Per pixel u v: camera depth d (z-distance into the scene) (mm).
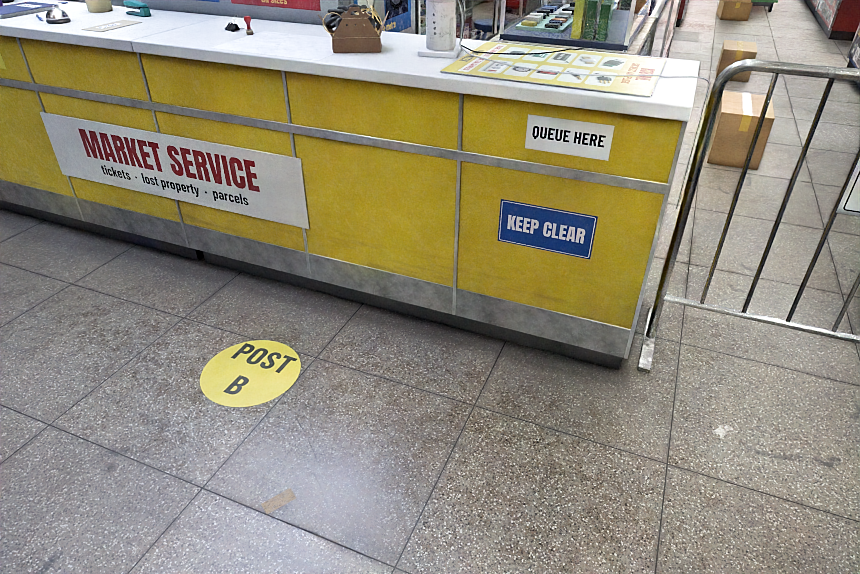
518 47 1981
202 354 2141
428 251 2072
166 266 2627
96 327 2267
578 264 1868
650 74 1691
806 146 1675
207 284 2511
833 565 1488
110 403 1939
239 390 1990
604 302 1903
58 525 1572
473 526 1574
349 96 1874
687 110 1495
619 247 1783
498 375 2056
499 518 1594
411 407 1929
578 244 1831
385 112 1854
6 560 1491
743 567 1483
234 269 2604
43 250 2736
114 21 2350
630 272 1812
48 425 1860
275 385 2010
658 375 2059
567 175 1725
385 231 2100
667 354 2150
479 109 1729
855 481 1697
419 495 1653
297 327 2272
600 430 1851
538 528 1570
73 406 1927
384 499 1642
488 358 2129
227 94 2057
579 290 1916
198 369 2075
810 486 1683
